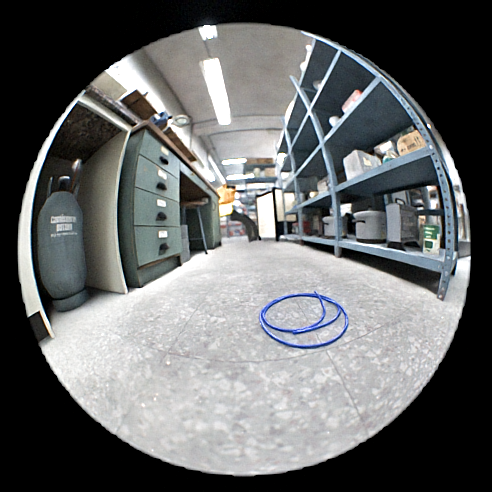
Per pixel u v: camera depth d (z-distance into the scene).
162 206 0.729
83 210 0.417
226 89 1.337
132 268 0.524
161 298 0.447
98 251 0.437
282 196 2.306
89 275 0.464
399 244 0.345
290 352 0.200
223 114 1.701
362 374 0.097
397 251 0.338
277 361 0.184
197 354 0.206
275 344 0.228
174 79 0.802
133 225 0.499
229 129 2.459
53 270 0.141
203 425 0.064
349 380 0.100
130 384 0.094
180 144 1.635
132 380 0.105
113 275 0.446
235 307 0.391
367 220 0.577
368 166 0.502
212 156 4.013
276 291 0.478
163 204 0.738
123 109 0.224
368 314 0.234
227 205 2.686
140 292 0.487
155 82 0.607
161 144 0.618
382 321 0.187
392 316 0.182
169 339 0.240
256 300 0.426
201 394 0.119
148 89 0.599
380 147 1.619
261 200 2.758
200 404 0.100
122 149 0.369
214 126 2.277
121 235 0.507
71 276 0.230
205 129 2.333
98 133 0.248
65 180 0.178
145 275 0.616
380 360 0.100
